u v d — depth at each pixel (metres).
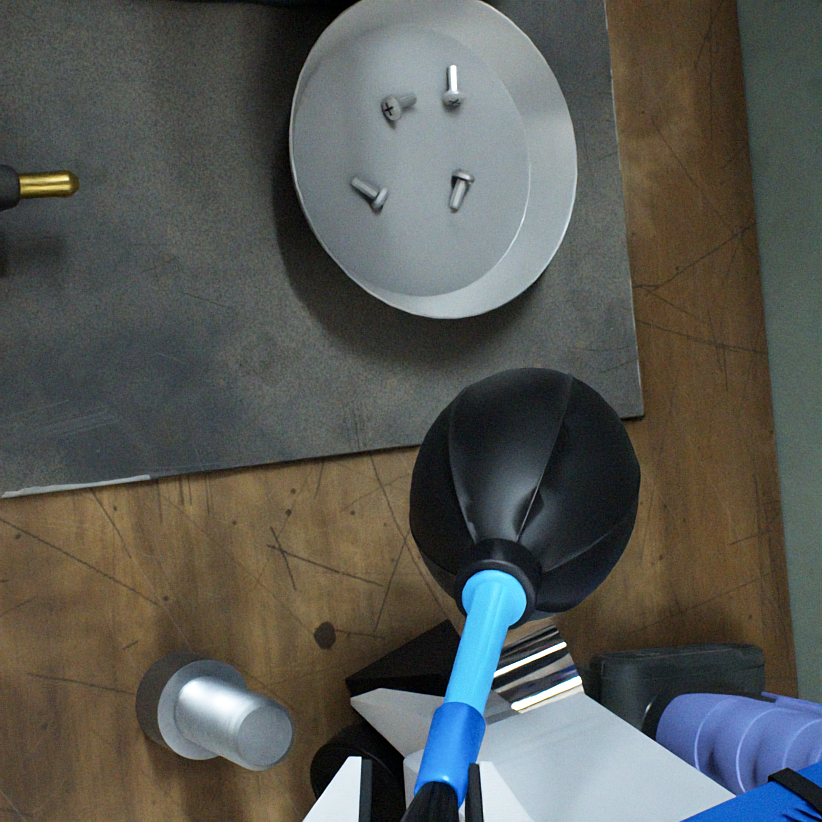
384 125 0.476
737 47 0.574
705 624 0.559
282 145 0.471
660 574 0.549
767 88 0.567
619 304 0.537
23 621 0.430
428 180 0.484
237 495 0.465
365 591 0.487
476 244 0.493
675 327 0.555
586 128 0.531
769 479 0.577
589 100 0.532
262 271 0.467
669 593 0.551
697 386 0.560
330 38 0.456
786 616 0.580
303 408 0.473
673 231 0.556
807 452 0.567
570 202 0.493
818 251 0.552
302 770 0.474
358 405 0.483
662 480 0.550
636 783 0.349
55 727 0.434
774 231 0.571
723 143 0.569
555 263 0.523
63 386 0.434
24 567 0.431
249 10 0.466
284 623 0.472
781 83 0.560
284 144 0.471
